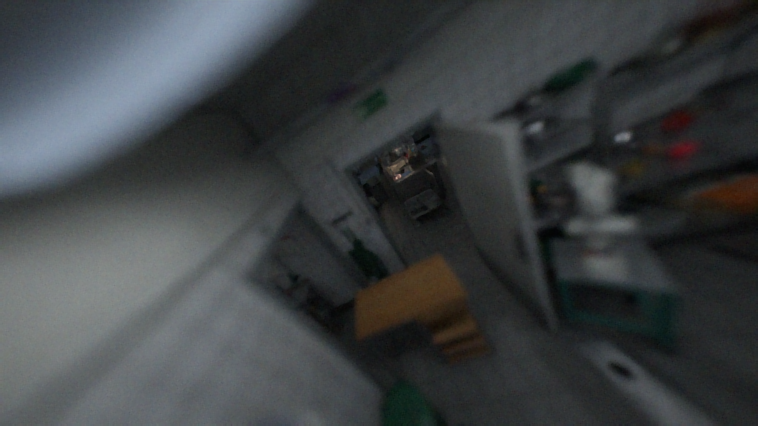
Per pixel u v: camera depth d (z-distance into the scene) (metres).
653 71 1.644
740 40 1.858
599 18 1.694
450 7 1.264
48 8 0.336
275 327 1.110
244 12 0.373
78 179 0.771
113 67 0.368
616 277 1.432
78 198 0.746
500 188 1.316
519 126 2.003
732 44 1.869
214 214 1.110
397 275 2.012
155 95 0.438
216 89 1.358
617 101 1.972
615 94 1.844
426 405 1.467
